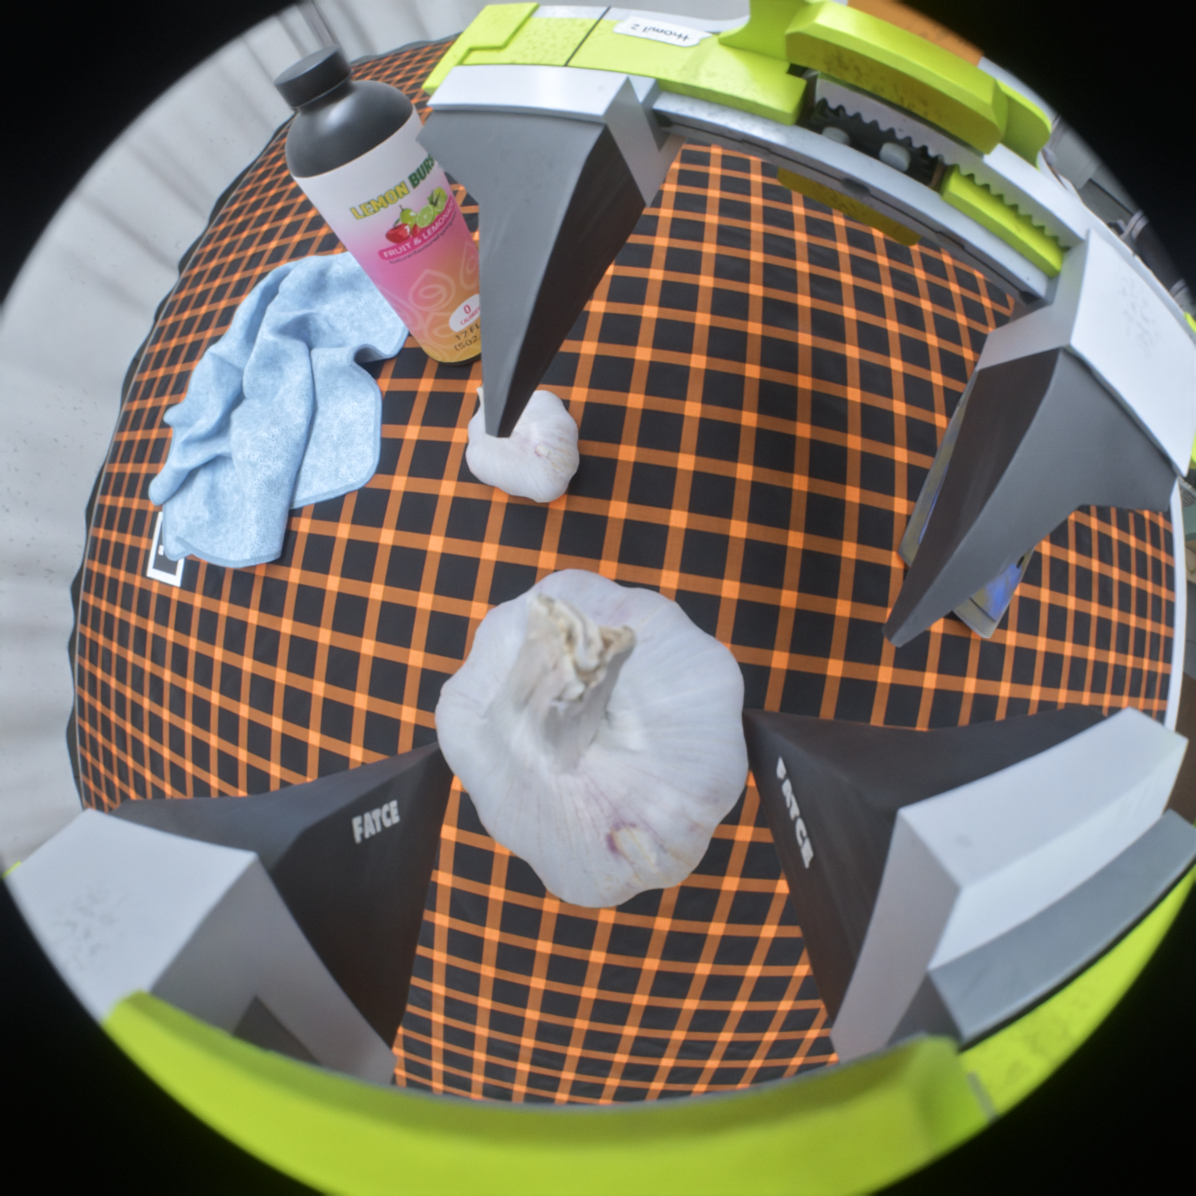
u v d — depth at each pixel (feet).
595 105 0.177
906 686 0.800
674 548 0.855
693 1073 0.747
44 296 0.558
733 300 0.889
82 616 0.982
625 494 0.870
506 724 0.215
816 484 0.845
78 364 0.820
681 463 0.867
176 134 0.708
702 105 0.201
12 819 0.591
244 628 0.912
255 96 0.910
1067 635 0.769
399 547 0.895
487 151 0.206
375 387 0.905
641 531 0.862
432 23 1.023
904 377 0.848
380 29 1.001
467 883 0.831
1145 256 0.414
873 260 0.876
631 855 0.228
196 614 0.929
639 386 0.886
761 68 0.170
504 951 0.812
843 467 0.844
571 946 0.804
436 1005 0.808
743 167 0.924
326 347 0.935
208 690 0.910
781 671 0.823
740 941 0.780
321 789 0.204
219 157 0.975
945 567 0.235
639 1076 0.756
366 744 0.868
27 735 0.771
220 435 0.946
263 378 0.864
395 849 0.214
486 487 0.891
